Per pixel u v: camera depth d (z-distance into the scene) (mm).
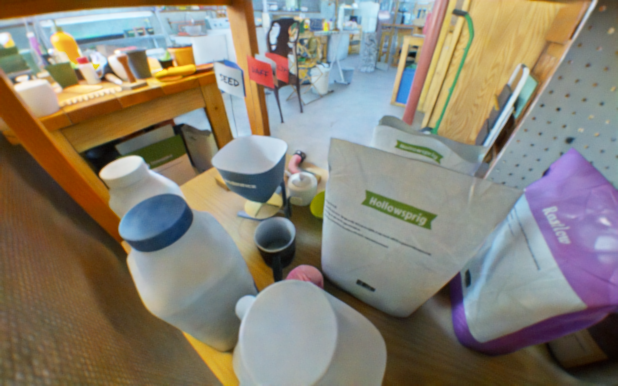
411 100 1518
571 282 197
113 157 948
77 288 315
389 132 402
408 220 254
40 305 208
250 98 744
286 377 118
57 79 623
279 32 1944
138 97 612
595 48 265
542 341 243
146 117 671
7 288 179
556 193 271
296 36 2156
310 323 142
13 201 316
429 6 7972
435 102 1858
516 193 200
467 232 229
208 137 983
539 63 1285
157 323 543
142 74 701
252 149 542
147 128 1450
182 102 752
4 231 236
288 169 735
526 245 259
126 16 2182
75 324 242
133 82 618
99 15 1998
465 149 372
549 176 294
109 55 727
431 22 1202
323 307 150
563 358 304
